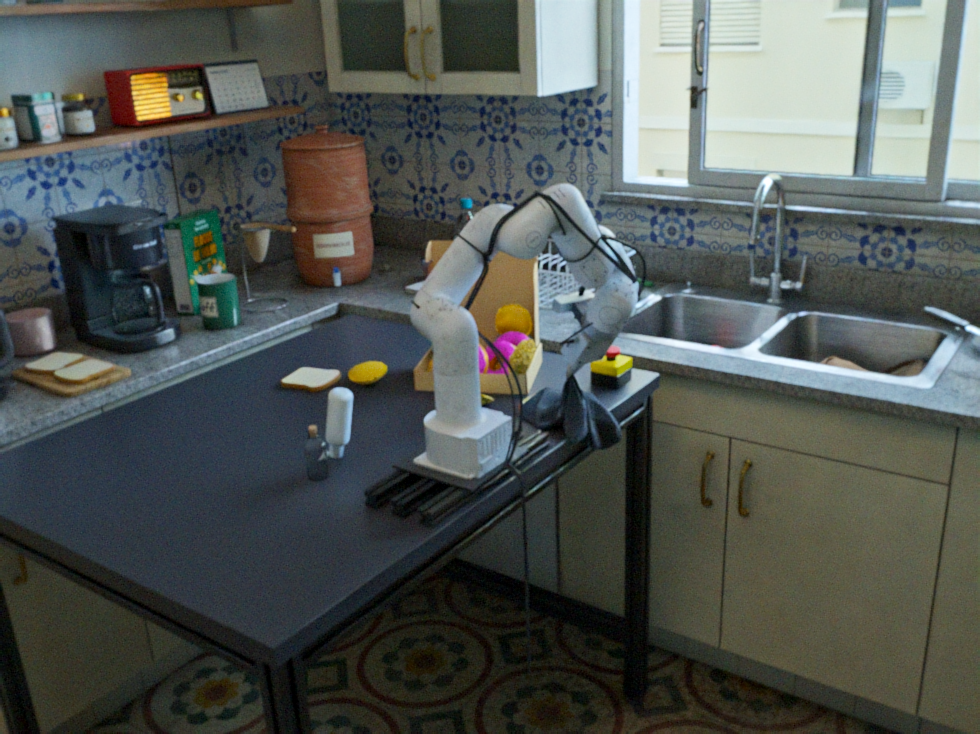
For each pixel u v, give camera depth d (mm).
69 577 1629
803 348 2553
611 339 1815
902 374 2369
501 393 2110
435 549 1576
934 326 2384
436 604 2927
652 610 2569
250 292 2956
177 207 2954
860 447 2093
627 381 2130
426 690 2563
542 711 2468
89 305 2506
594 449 2000
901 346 2425
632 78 2797
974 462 1964
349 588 1430
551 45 2561
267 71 3151
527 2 2485
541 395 2022
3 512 1699
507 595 2618
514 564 2807
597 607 2771
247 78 2938
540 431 1847
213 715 2509
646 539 2314
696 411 2298
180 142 2922
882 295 2512
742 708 2446
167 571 1496
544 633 2770
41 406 2158
